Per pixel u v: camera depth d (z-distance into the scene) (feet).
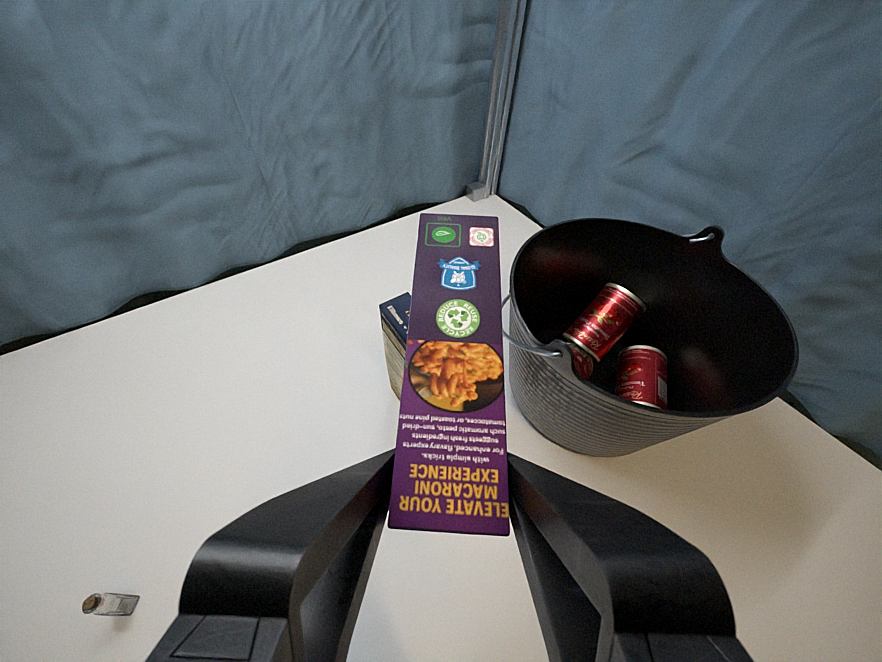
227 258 2.544
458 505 0.357
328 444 1.778
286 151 2.315
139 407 1.889
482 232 0.528
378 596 1.392
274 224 2.560
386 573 1.441
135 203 1.978
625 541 0.218
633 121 2.092
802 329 1.832
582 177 2.609
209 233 2.365
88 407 1.884
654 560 0.200
